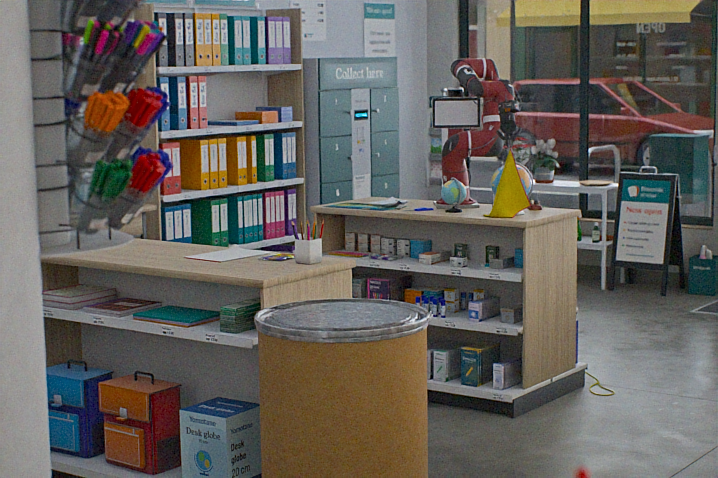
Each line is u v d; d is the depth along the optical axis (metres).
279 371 4.205
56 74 2.564
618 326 8.530
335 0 9.931
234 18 8.498
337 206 7.106
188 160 8.413
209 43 8.332
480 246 6.839
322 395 4.138
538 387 6.589
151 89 2.672
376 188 9.716
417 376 4.265
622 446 5.926
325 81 9.144
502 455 5.823
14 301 2.300
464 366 6.570
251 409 5.018
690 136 10.019
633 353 7.757
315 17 9.738
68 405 5.452
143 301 5.461
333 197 9.304
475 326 6.551
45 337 5.659
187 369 5.459
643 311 9.011
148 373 5.312
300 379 4.157
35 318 2.403
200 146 8.341
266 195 8.896
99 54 2.411
